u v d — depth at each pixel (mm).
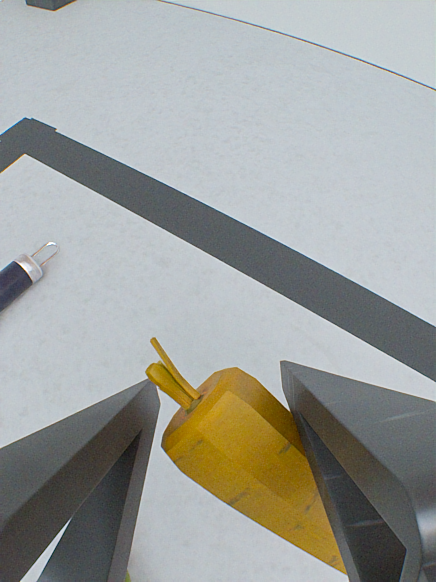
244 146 370
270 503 99
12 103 410
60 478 63
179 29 499
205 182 344
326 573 196
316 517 100
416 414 64
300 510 99
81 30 501
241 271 297
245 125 387
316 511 100
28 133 380
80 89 421
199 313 279
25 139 375
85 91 419
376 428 63
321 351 265
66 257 301
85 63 452
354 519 78
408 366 260
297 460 101
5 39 496
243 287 290
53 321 273
